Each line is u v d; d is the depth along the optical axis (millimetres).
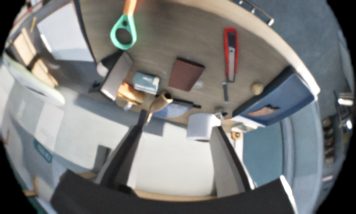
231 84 296
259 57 196
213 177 546
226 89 309
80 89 519
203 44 210
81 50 249
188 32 193
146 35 210
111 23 183
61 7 105
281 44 146
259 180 1006
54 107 478
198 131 448
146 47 239
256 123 434
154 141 584
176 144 602
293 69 163
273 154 990
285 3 359
